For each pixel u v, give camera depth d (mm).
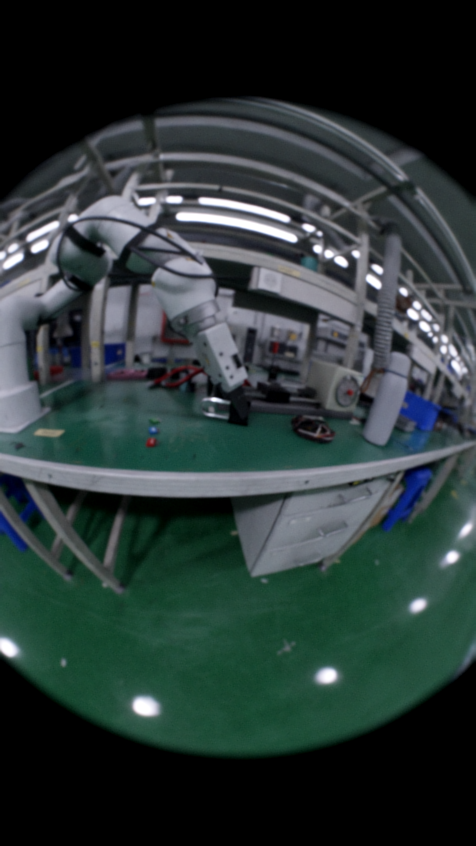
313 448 320
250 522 596
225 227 2190
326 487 369
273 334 3346
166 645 349
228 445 291
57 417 275
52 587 343
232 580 697
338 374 440
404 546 813
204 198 1082
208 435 311
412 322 3892
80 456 197
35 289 278
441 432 717
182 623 461
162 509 1022
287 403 482
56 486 886
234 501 842
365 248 459
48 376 479
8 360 151
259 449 293
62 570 412
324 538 517
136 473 198
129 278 535
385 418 342
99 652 201
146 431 291
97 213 90
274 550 467
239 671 287
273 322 3405
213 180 914
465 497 1183
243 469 241
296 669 281
